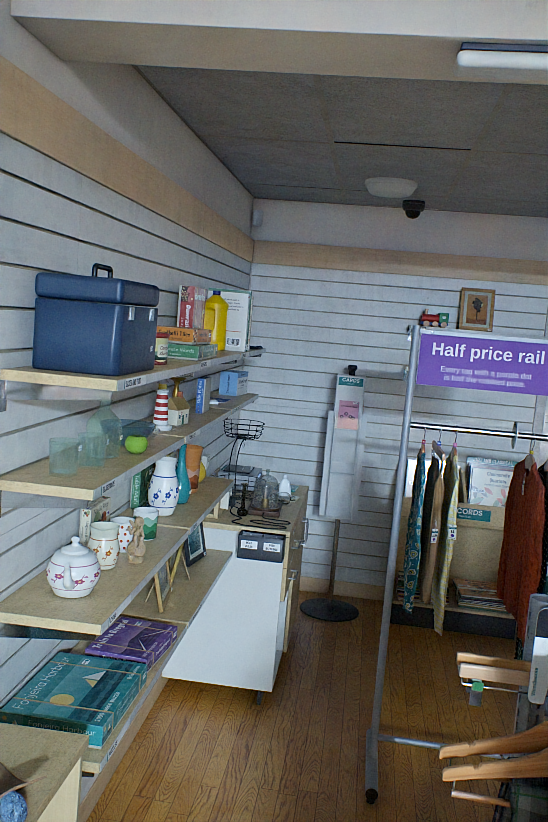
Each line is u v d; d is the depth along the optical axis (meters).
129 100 2.637
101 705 2.082
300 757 3.406
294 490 4.559
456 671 4.405
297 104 2.912
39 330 1.920
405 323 5.220
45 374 1.846
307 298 5.282
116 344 1.905
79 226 2.260
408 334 5.223
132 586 2.169
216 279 4.237
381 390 5.284
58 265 2.139
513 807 1.331
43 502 1.899
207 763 3.302
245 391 4.440
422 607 4.991
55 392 1.868
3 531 1.966
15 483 1.882
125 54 1.987
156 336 2.412
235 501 3.884
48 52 2.001
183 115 3.227
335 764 3.377
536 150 3.317
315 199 5.123
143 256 2.894
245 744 3.471
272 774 3.264
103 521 2.594
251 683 3.805
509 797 1.353
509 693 4.194
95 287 1.892
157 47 1.912
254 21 1.727
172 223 3.247
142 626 2.637
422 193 4.568
